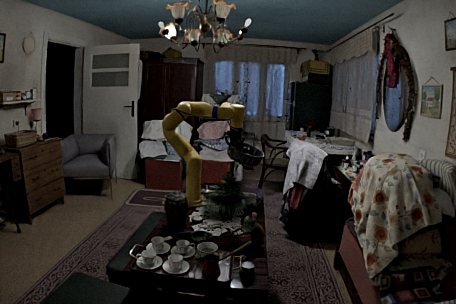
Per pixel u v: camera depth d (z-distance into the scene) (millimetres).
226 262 1151
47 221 2452
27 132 2474
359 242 1517
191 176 1747
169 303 1358
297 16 3212
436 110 1675
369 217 1358
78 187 3516
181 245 1219
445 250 1246
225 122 4311
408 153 2120
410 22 1964
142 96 4751
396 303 989
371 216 1343
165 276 1015
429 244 1199
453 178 1194
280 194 3741
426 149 1825
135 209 3008
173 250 1202
